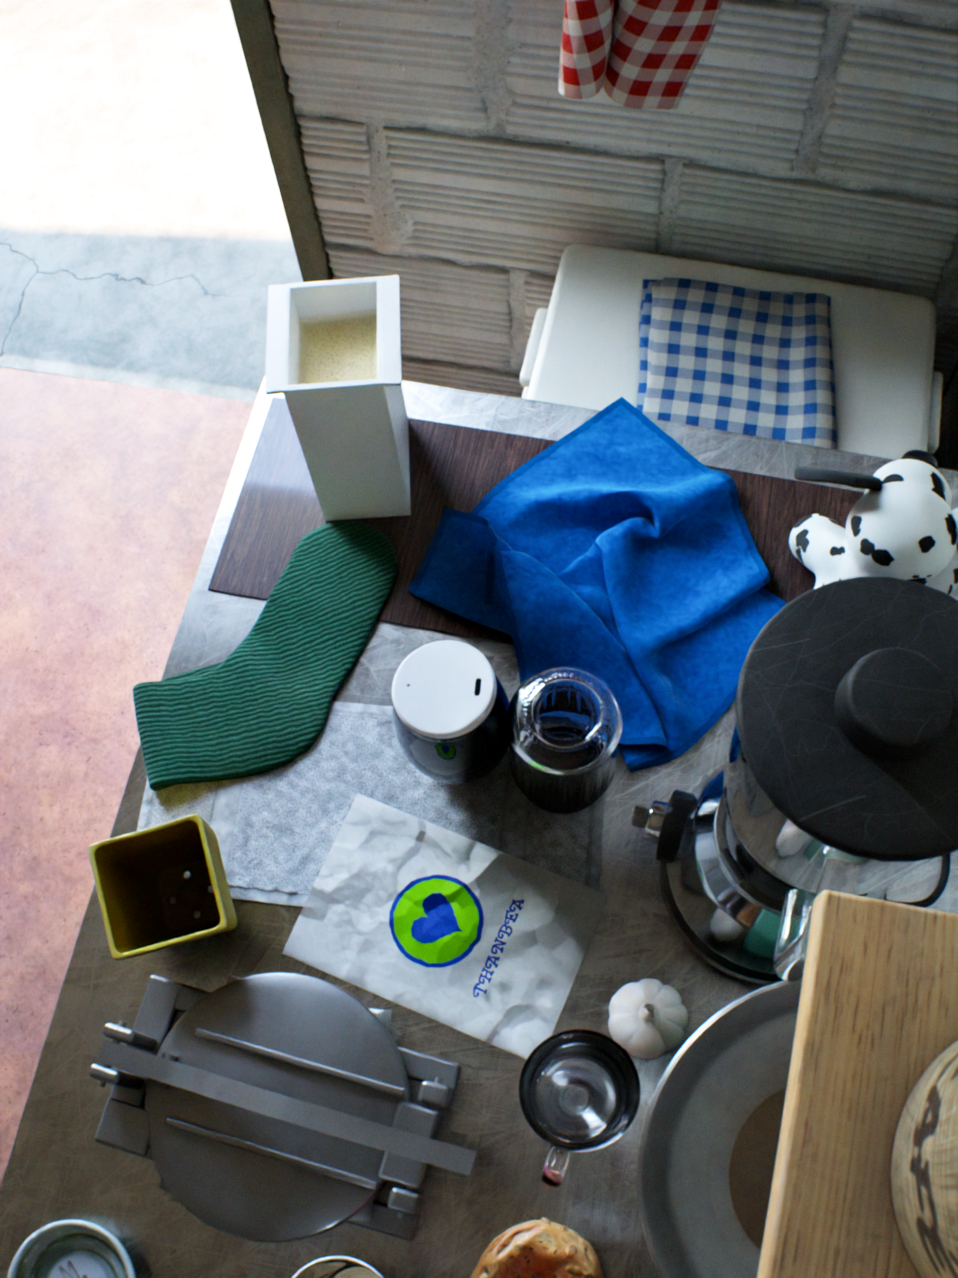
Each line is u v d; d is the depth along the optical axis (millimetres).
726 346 1336
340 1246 876
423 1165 856
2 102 2519
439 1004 939
